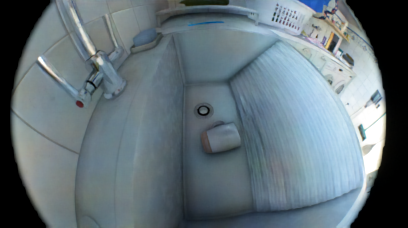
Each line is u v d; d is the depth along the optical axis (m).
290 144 0.234
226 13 0.674
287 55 0.285
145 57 0.223
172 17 0.630
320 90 0.179
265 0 0.330
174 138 0.285
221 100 0.483
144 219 0.084
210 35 0.336
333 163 0.113
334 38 0.328
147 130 0.144
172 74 0.310
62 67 0.069
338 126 0.123
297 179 0.182
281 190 0.208
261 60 0.386
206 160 0.354
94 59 0.096
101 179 0.087
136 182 0.096
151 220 0.096
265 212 0.206
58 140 0.069
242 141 0.379
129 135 0.118
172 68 0.312
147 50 0.248
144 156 0.126
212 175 0.326
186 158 0.361
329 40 0.402
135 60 0.223
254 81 0.401
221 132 0.312
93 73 0.104
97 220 0.055
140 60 0.218
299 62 0.241
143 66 0.199
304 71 0.227
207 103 0.476
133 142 0.113
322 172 0.130
